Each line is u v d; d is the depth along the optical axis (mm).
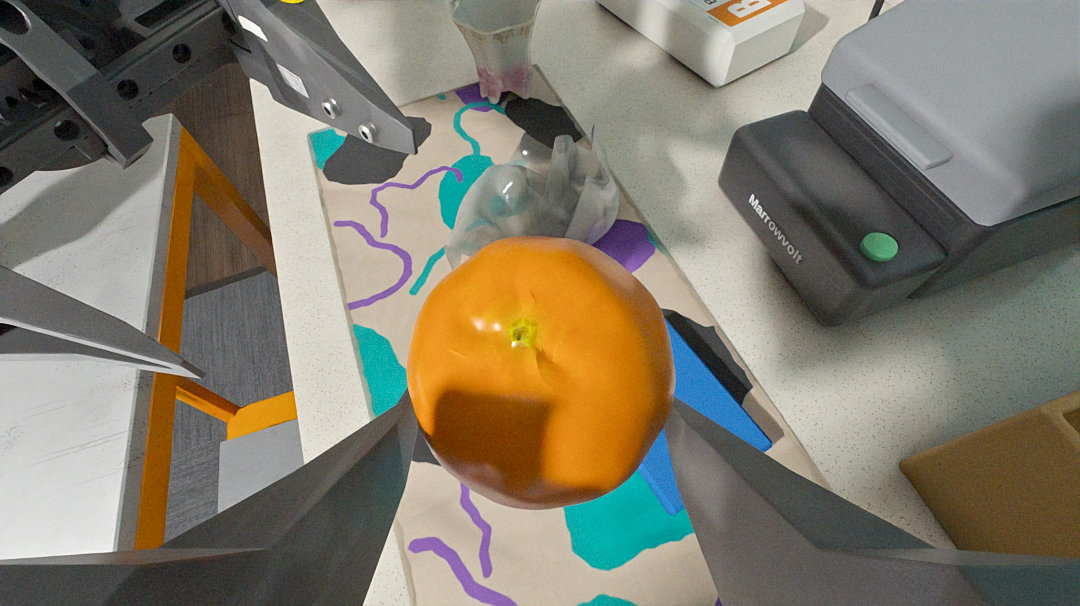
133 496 317
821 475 247
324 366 300
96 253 416
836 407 265
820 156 281
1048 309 285
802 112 301
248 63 176
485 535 244
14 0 118
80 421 337
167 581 52
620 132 388
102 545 294
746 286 307
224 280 1480
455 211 356
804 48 425
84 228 432
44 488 314
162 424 364
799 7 383
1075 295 288
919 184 249
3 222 444
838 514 74
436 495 256
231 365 1331
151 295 392
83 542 295
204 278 1493
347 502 88
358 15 507
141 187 454
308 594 78
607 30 461
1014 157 212
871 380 271
